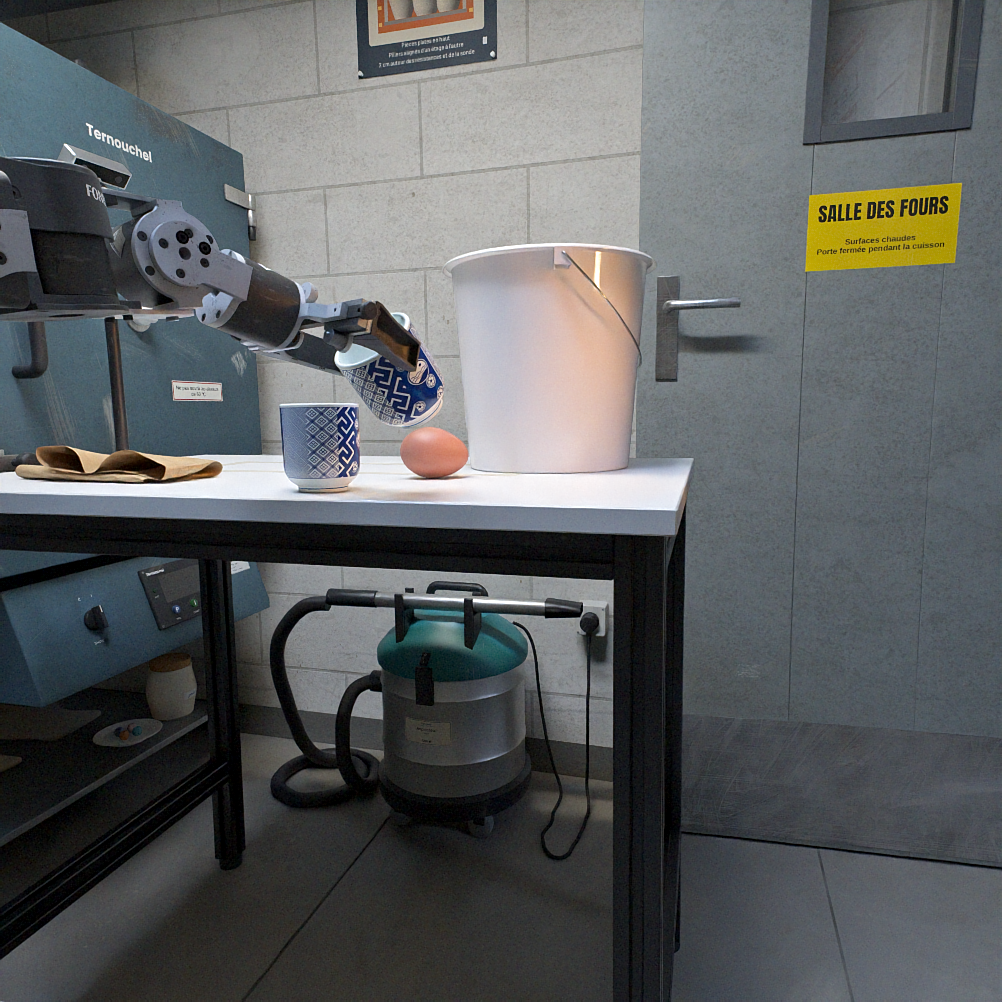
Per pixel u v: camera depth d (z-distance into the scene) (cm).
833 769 142.0
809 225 130.5
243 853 145.7
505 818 156.0
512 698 148.7
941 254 127.4
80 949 121.8
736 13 128.5
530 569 61.2
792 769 143.4
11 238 35.5
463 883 135.2
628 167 152.2
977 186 125.2
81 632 126.3
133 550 72.2
